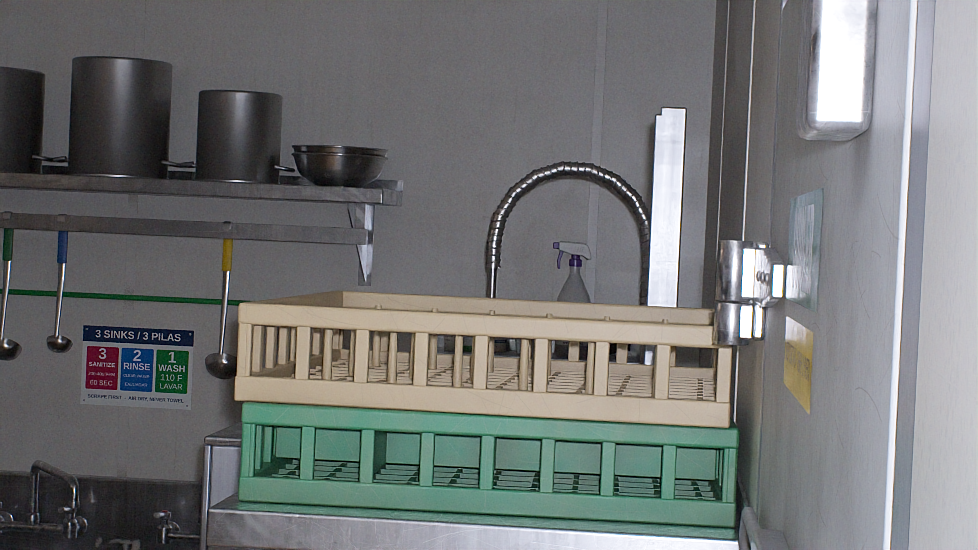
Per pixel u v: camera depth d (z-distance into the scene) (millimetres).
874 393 791
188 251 4911
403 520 1805
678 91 4782
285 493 1868
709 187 4503
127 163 4629
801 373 1207
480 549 1797
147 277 4923
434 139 4844
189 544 4852
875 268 810
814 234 1153
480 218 4836
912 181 699
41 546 4890
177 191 4574
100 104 4620
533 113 4818
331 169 4592
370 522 1806
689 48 4777
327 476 1987
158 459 4928
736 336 1681
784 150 1517
